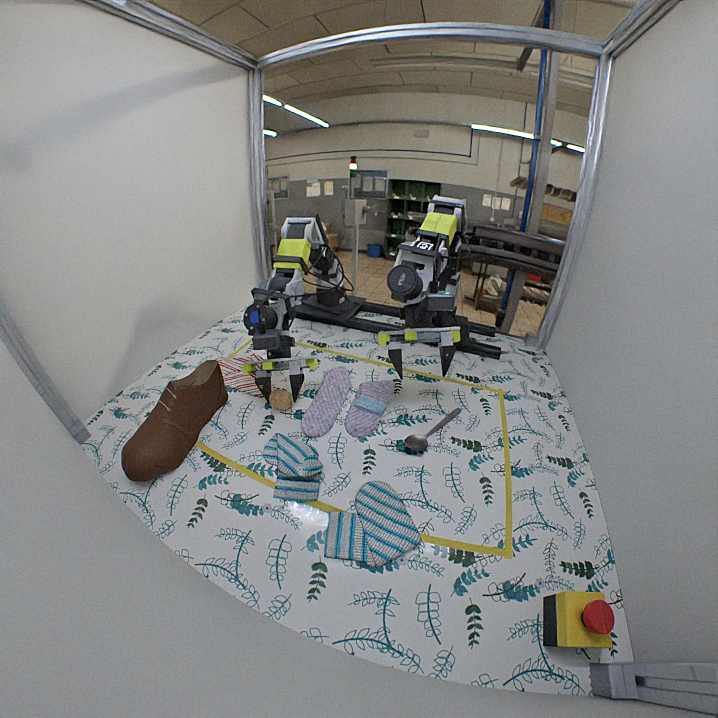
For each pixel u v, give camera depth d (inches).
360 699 2.77
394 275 16.85
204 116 20.06
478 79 98.93
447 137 147.78
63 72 6.57
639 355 12.07
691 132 5.71
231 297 35.25
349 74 112.73
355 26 64.54
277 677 2.65
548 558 9.94
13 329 9.18
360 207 92.24
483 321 113.92
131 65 10.39
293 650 4.80
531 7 36.88
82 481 6.58
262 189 32.83
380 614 8.68
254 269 38.60
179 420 15.77
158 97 14.27
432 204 20.37
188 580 6.42
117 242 17.09
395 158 170.04
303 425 19.16
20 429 3.95
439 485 15.22
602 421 15.01
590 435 16.13
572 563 9.27
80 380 15.96
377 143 167.12
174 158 19.36
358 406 20.85
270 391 21.04
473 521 12.84
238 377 23.64
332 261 29.68
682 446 7.06
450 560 10.95
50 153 8.66
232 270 34.01
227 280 33.59
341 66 102.19
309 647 5.88
